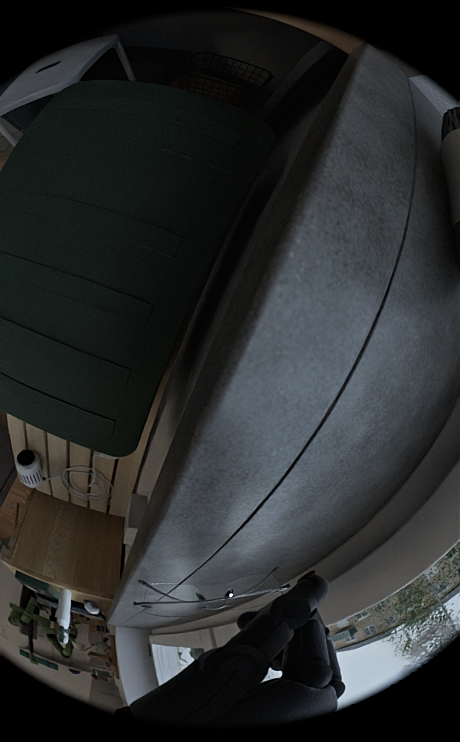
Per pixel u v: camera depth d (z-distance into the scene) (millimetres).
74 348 225
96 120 118
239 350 64
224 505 91
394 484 141
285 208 58
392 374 82
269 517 105
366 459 104
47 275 186
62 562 410
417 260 63
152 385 264
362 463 105
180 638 300
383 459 112
